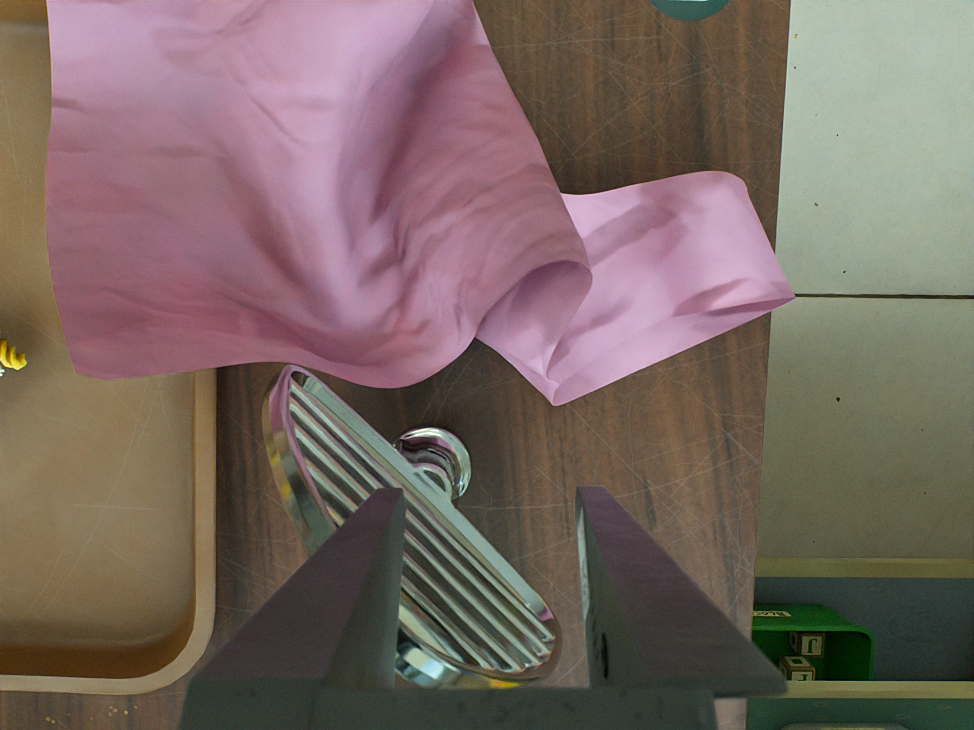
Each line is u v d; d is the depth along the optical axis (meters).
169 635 0.379
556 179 0.360
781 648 1.092
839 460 1.152
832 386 1.138
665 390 0.373
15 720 0.390
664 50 0.354
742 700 0.394
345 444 0.293
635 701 0.105
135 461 0.371
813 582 1.082
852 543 1.168
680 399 0.374
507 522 0.381
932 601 1.087
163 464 0.371
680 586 0.142
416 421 0.374
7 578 0.377
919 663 1.099
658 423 0.375
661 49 0.354
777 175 0.361
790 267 1.115
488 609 0.267
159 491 0.373
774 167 0.361
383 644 0.169
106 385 0.366
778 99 0.357
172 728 0.392
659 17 0.352
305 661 0.117
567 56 0.354
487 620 0.265
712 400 0.374
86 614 0.380
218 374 0.370
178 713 0.391
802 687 0.789
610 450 0.377
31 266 0.359
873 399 1.141
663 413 0.375
